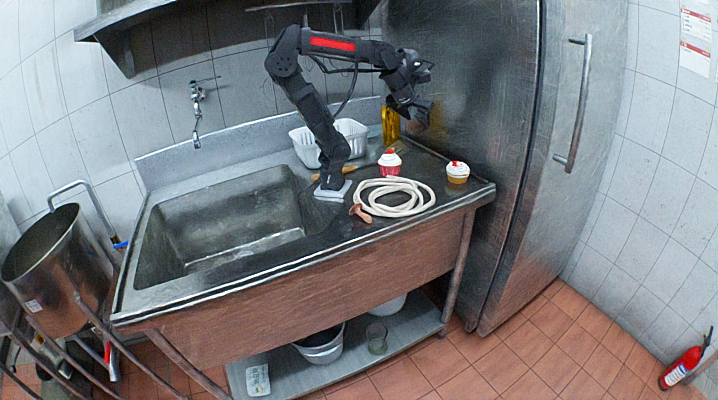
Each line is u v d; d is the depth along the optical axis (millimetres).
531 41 508
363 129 959
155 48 668
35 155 523
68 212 647
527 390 877
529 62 538
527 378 926
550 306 1227
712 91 381
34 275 350
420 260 798
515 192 712
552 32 452
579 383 822
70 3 383
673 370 546
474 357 1071
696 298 557
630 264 932
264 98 950
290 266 534
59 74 484
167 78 740
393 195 743
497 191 774
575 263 1260
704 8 250
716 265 464
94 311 541
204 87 824
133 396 808
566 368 909
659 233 766
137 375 917
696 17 310
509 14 524
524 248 762
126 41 594
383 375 1048
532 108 582
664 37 501
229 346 611
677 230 673
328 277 655
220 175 921
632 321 917
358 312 779
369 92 1135
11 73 319
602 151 838
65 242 471
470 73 718
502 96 650
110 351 613
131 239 604
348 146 715
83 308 488
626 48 656
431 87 887
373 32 1012
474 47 666
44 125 514
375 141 1079
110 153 729
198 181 897
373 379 1034
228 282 489
